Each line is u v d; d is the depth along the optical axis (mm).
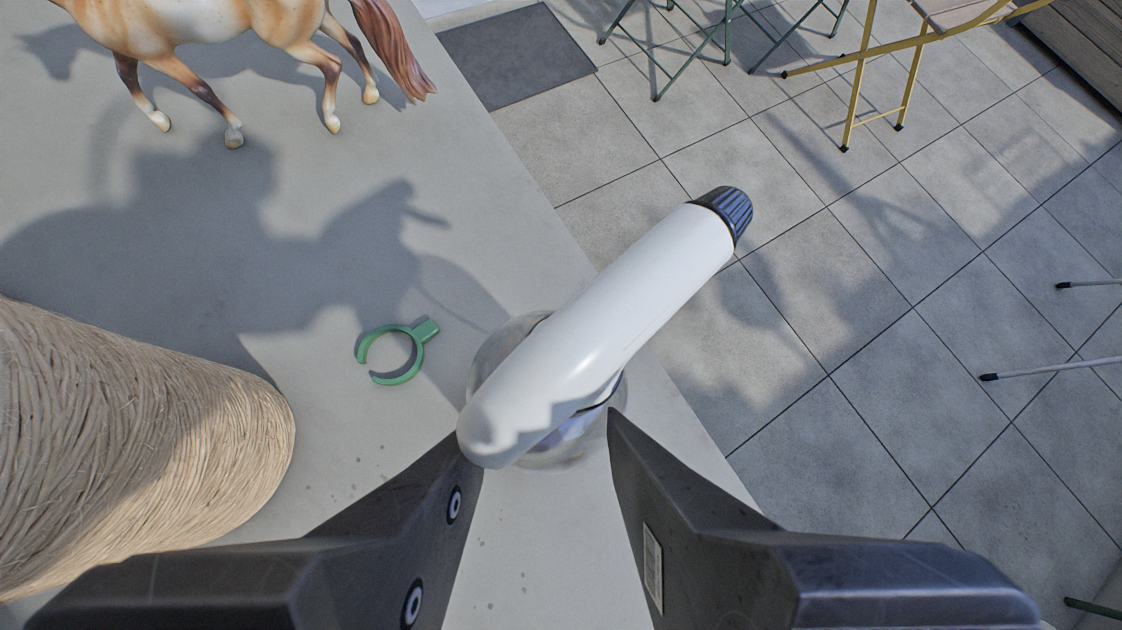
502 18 1596
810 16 1912
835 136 1673
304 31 241
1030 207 1712
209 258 271
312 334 265
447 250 298
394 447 251
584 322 79
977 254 1579
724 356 1275
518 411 77
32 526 109
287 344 261
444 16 1562
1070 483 1314
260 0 215
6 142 275
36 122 283
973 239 1602
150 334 251
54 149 279
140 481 138
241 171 294
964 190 1685
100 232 266
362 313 274
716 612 61
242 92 315
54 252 258
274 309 266
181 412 158
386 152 317
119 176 280
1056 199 1753
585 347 78
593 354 78
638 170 1462
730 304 1339
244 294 267
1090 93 2056
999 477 1283
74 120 288
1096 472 1342
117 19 206
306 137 311
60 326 128
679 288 87
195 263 268
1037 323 1512
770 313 1351
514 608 233
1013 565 1197
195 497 167
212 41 228
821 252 1467
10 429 99
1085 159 1875
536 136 1442
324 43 343
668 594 78
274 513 230
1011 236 1639
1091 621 1155
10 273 250
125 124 292
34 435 103
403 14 366
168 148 291
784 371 1289
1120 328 1566
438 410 262
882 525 1177
